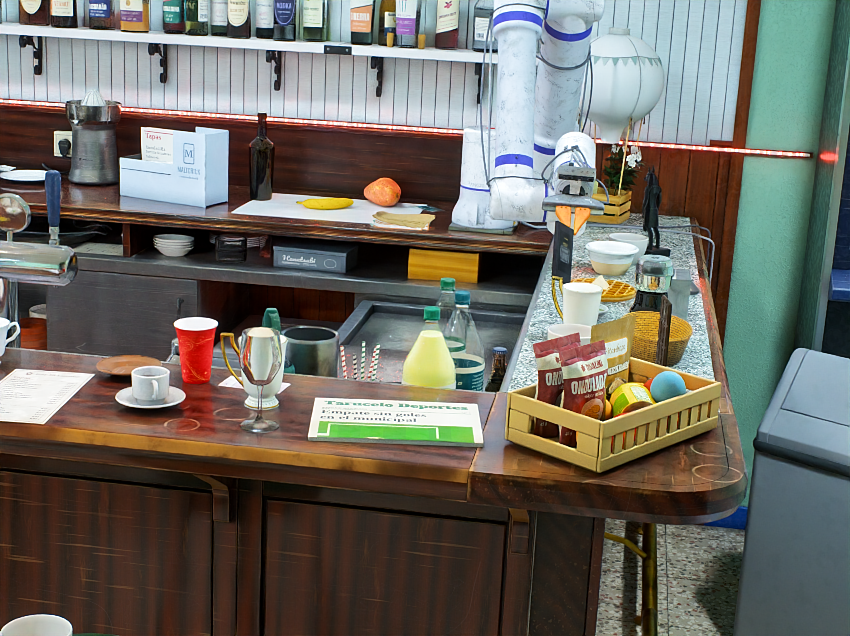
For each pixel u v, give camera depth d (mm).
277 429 2291
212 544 2489
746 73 4246
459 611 2441
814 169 4299
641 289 2963
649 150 4365
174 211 4108
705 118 4312
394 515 2413
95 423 2277
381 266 4218
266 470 2198
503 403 2480
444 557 2419
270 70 4494
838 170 3821
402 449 2227
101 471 2474
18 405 2342
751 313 4446
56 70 4609
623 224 4220
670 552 4420
